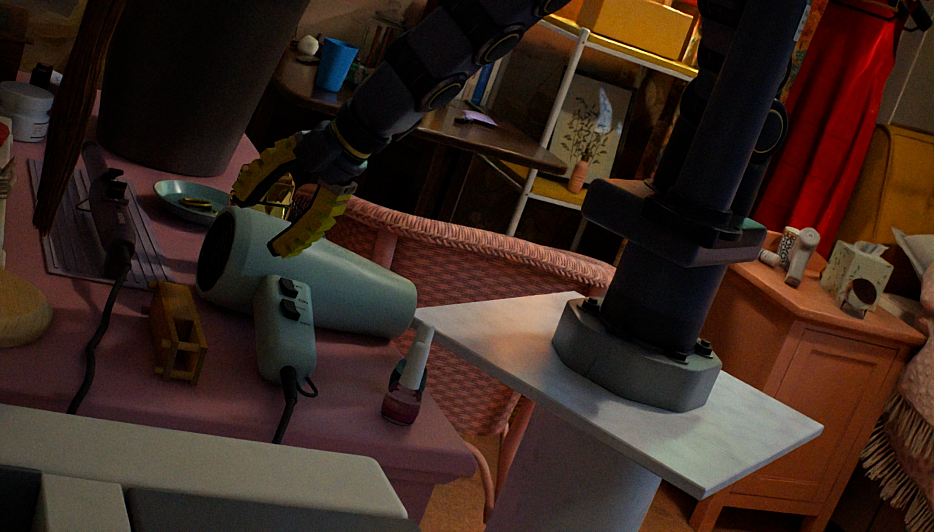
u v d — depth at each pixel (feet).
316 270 3.315
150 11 4.264
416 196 8.270
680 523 9.418
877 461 9.885
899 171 10.313
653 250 3.362
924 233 10.485
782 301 8.888
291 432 2.803
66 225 3.512
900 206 10.333
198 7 4.223
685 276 3.587
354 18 9.588
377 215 6.370
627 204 3.393
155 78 4.321
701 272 3.591
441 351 6.890
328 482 2.235
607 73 10.663
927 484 9.192
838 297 9.489
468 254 6.571
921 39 10.480
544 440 3.773
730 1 3.317
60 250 3.306
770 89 3.174
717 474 3.252
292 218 4.084
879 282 9.483
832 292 9.574
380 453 2.920
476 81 9.533
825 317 8.822
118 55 4.382
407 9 9.726
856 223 10.523
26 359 2.634
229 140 4.557
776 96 3.521
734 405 3.905
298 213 4.177
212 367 2.965
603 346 3.605
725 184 3.240
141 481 2.000
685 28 9.415
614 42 9.000
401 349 6.844
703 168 3.237
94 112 4.934
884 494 9.443
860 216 10.498
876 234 10.354
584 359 3.644
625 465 3.684
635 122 10.977
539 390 3.402
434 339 3.595
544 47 10.328
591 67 10.578
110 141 4.455
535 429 3.827
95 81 2.533
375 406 3.097
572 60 8.886
